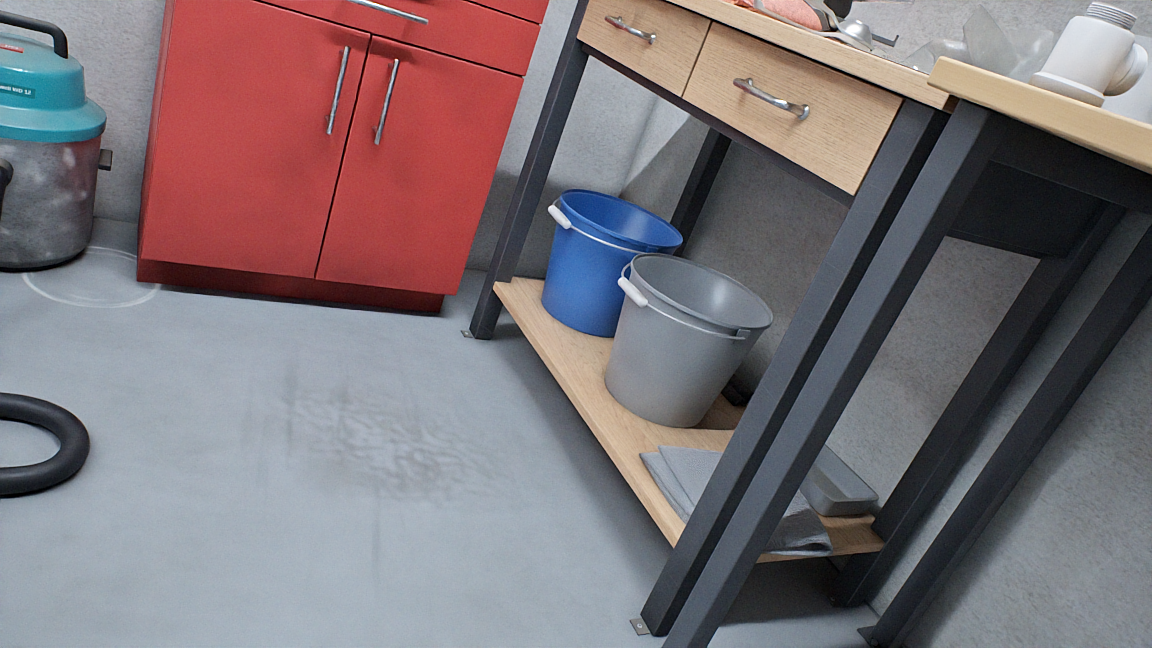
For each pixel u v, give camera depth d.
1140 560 1.123
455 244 1.791
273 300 1.718
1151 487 1.120
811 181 1.054
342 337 1.682
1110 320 1.117
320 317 1.723
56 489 1.076
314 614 1.042
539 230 2.289
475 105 1.642
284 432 1.344
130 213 1.802
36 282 1.477
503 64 1.622
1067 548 1.206
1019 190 1.043
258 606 1.023
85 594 0.954
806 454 0.950
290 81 1.467
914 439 1.443
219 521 1.125
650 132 2.237
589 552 1.343
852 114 0.981
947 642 1.354
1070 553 1.202
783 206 1.774
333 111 1.485
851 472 1.489
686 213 1.952
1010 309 1.239
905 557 1.436
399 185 1.662
